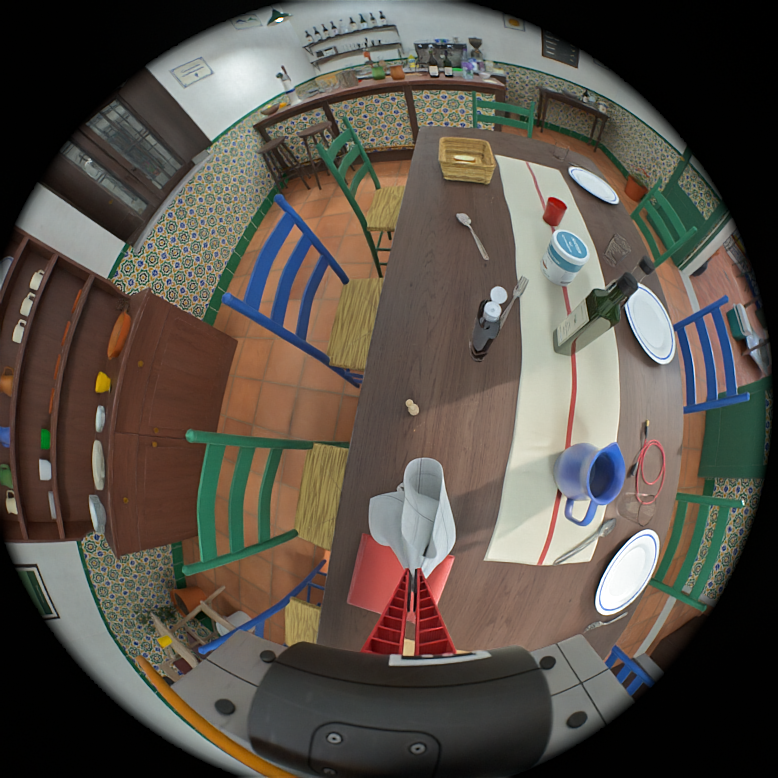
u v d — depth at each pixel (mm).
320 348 1438
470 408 471
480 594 384
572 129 1173
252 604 1234
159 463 1028
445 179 604
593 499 260
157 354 972
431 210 586
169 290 1244
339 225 1628
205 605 988
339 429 1318
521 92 1008
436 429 480
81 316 602
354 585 429
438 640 71
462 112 980
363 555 440
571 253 359
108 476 664
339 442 1136
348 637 422
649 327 362
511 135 603
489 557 400
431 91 836
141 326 833
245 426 1477
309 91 1397
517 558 383
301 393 1414
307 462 850
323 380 1394
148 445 956
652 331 358
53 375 463
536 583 355
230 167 1264
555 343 431
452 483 453
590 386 407
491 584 384
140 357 864
